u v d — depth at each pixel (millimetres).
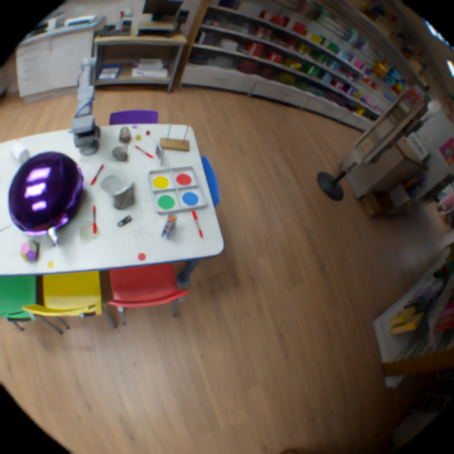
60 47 1107
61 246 640
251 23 1993
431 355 1059
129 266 725
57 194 555
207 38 1887
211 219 930
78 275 840
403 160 1918
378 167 2215
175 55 2246
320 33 2193
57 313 536
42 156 553
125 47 1866
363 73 2666
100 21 1219
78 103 577
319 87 3258
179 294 749
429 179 2403
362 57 2607
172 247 811
